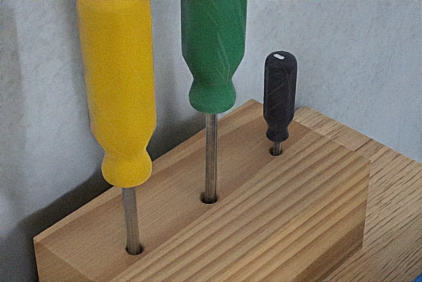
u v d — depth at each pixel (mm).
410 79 848
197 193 565
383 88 820
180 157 589
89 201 613
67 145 580
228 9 486
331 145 596
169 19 601
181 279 514
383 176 674
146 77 463
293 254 563
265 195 563
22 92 539
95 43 446
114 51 446
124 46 445
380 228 636
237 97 681
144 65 459
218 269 520
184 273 518
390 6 778
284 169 580
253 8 655
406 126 876
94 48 448
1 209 562
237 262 524
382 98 825
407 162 685
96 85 459
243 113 621
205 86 515
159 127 634
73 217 550
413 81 853
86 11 440
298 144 597
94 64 452
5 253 578
